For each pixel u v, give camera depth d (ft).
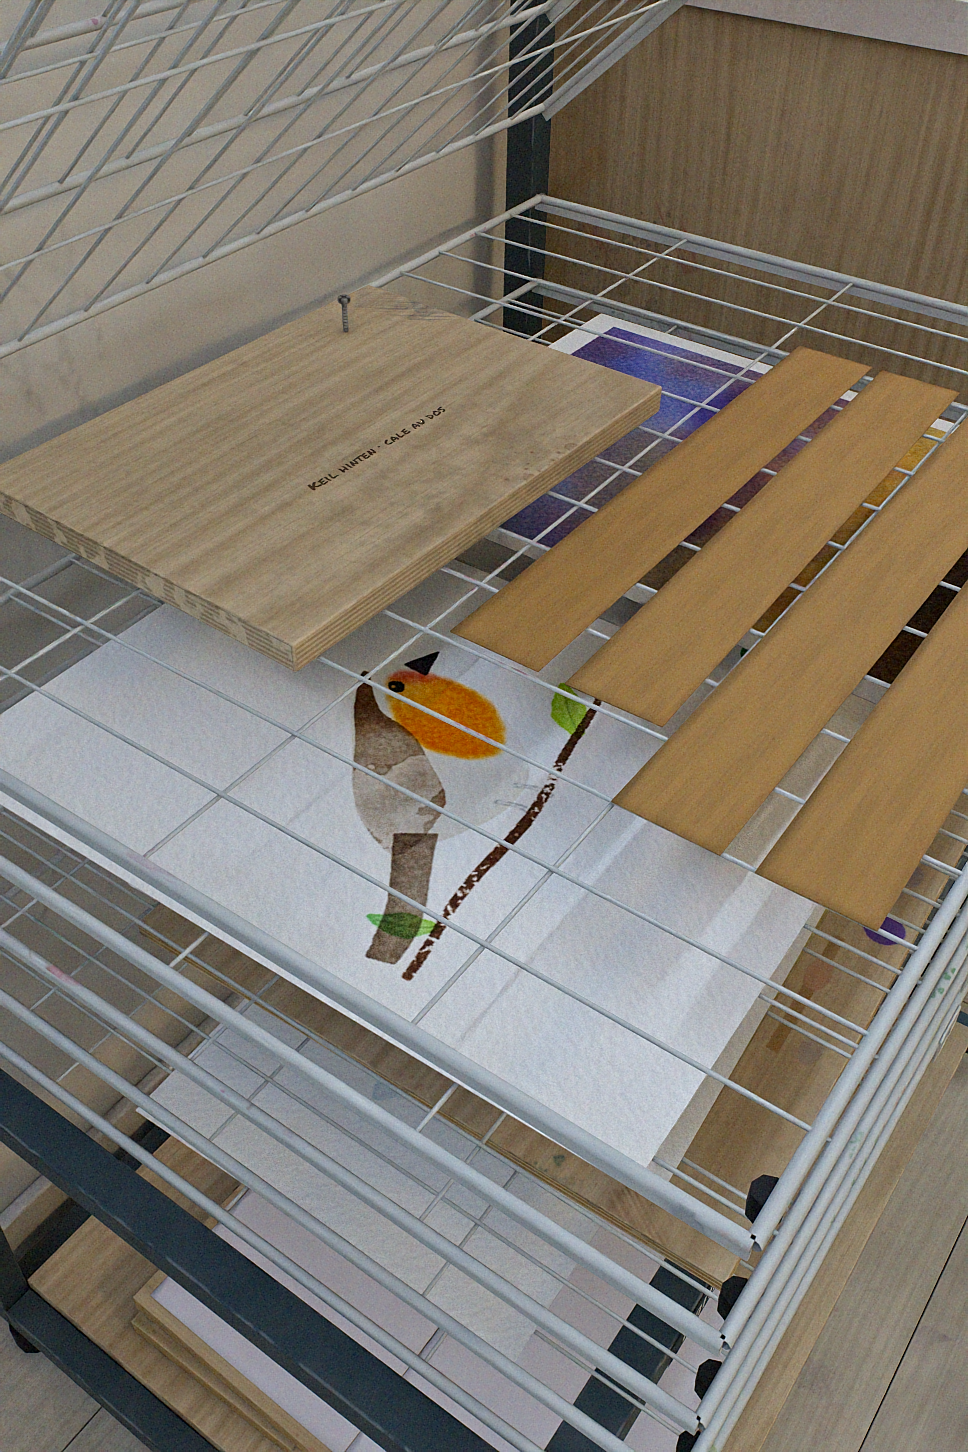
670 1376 3.135
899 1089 2.128
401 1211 1.733
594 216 3.237
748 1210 1.327
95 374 2.638
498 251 3.642
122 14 2.097
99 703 2.153
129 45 1.765
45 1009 3.318
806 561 2.101
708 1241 1.901
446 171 3.311
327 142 2.920
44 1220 3.609
